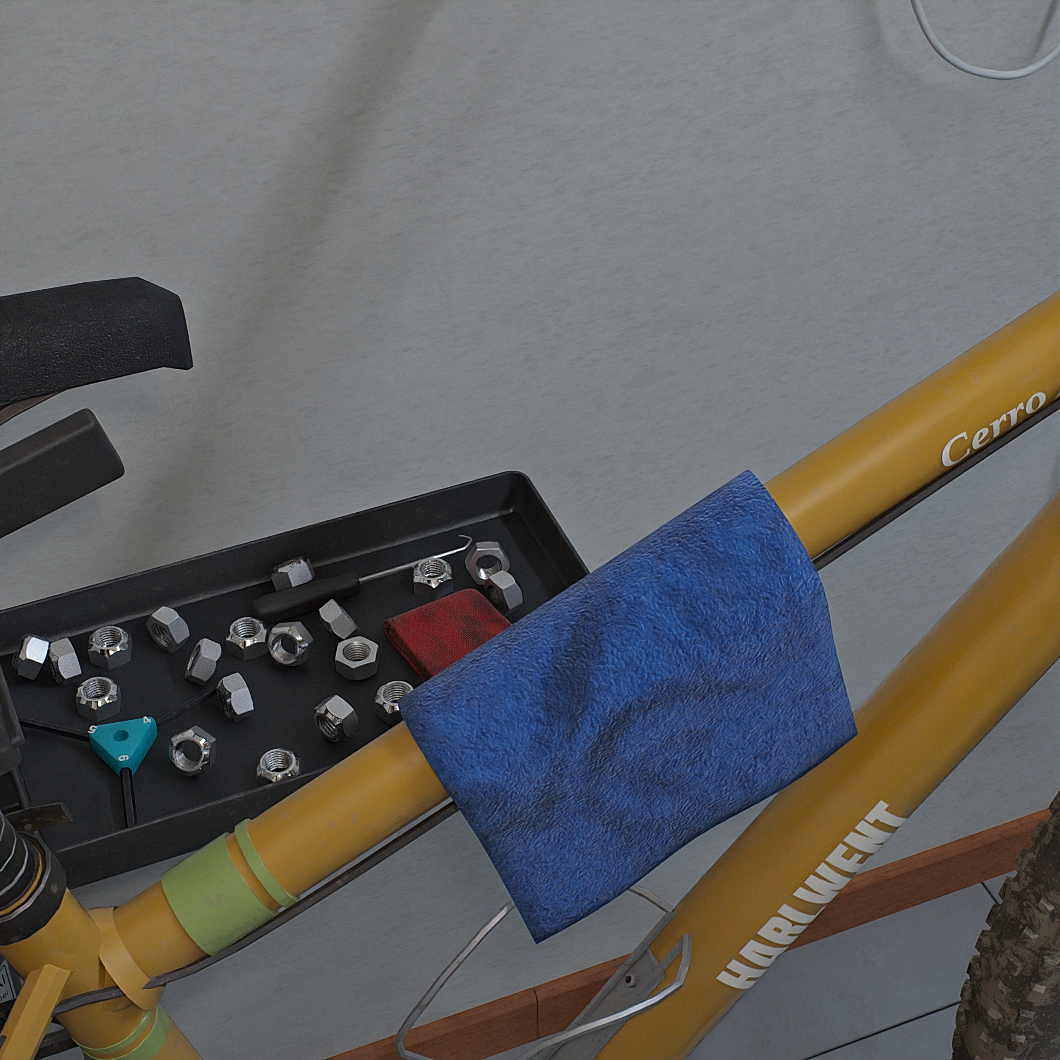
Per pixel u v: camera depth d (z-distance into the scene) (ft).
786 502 2.782
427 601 4.438
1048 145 5.331
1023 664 3.101
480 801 2.784
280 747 4.140
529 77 4.622
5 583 4.913
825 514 2.782
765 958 3.300
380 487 5.173
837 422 5.648
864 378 5.586
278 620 4.380
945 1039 6.768
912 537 6.052
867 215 5.242
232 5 4.250
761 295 5.269
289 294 4.727
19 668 4.232
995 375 2.773
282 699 4.235
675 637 2.761
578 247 4.958
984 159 5.277
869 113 5.047
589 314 5.094
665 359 5.276
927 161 5.210
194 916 2.793
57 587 4.979
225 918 2.798
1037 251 5.545
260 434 4.934
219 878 2.795
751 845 3.277
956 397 2.775
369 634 4.368
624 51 4.675
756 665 2.827
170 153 4.399
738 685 2.841
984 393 2.773
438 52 4.497
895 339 5.542
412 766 2.791
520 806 2.816
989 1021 3.785
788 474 2.805
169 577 4.397
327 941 6.148
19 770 4.108
